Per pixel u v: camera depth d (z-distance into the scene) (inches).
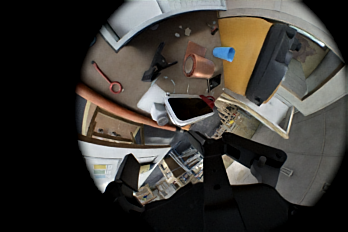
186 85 11.58
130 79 4.10
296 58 52.41
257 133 194.35
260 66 12.81
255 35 9.74
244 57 14.09
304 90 33.70
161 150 17.36
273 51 8.91
